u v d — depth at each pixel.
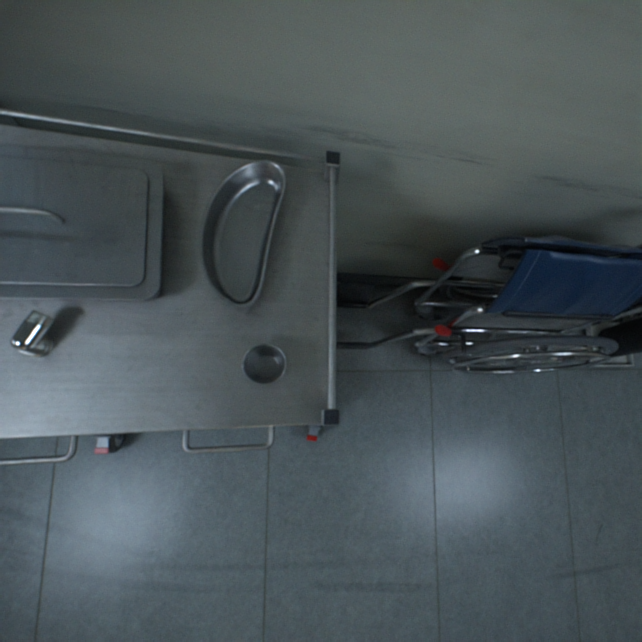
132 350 0.601
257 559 1.362
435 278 1.621
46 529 1.206
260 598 1.346
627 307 1.044
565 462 1.787
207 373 0.627
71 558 1.213
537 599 1.644
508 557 1.635
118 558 1.247
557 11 0.546
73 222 0.560
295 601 1.377
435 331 1.119
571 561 1.718
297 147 0.800
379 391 1.582
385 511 1.516
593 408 1.879
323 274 0.708
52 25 0.537
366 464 1.522
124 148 0.642
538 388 1.805
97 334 0.590
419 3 0.528
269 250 0.686
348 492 1.486
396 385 1.607
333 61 0.609
